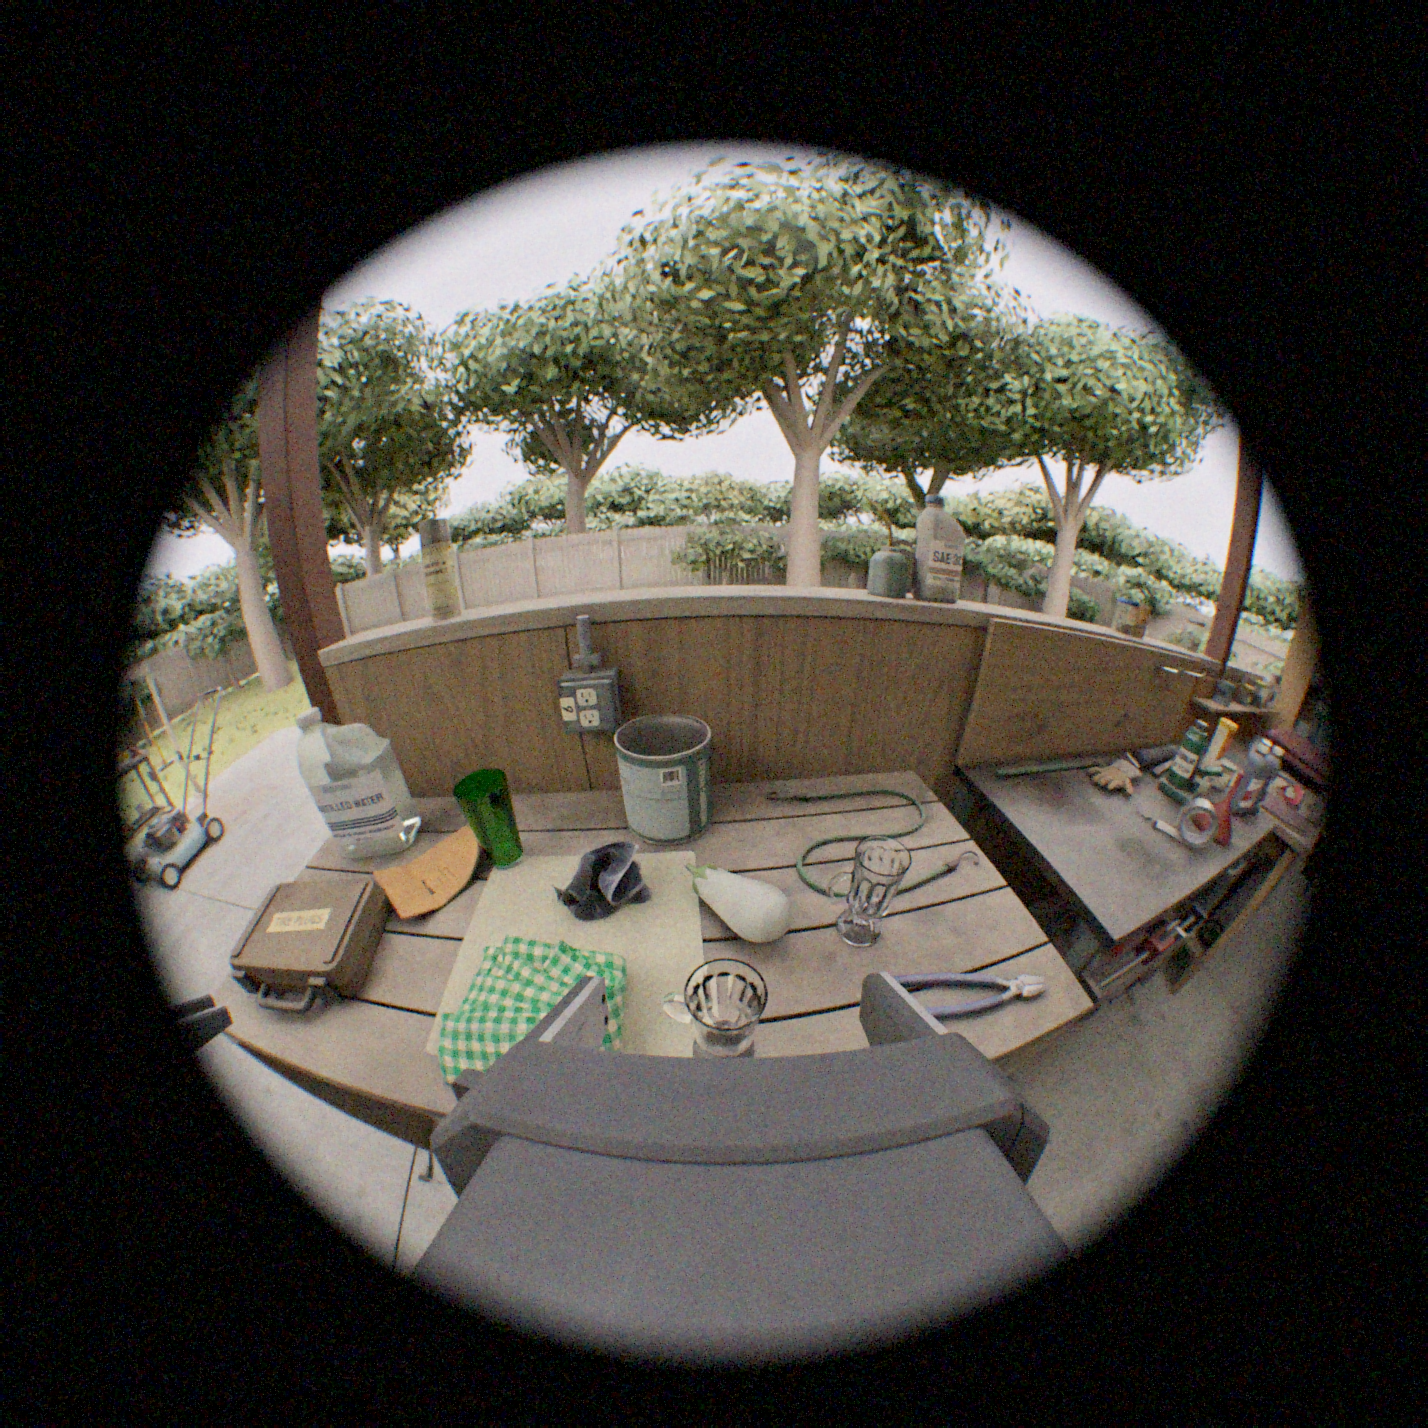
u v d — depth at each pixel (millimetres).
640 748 714
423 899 497
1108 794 736
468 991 374
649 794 607
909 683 788
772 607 683
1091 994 443
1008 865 1165
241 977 259
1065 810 697
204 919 993
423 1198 506
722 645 713
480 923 487
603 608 650
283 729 3262
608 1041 325
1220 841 515
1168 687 835
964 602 821
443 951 438
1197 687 864
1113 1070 731
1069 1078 771
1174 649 820
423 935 458
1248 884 855
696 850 645
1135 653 759
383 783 547
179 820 1265
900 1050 61
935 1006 387
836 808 739
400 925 461
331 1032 290
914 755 880
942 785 937
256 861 1459
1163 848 549
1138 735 913
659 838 649
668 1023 388
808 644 728
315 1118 564
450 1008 366
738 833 682
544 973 391
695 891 538
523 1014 341
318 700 637
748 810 738
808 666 749
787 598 677
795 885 577
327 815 509
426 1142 545
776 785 808
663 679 732
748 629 703
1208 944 799
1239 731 1063
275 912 360
